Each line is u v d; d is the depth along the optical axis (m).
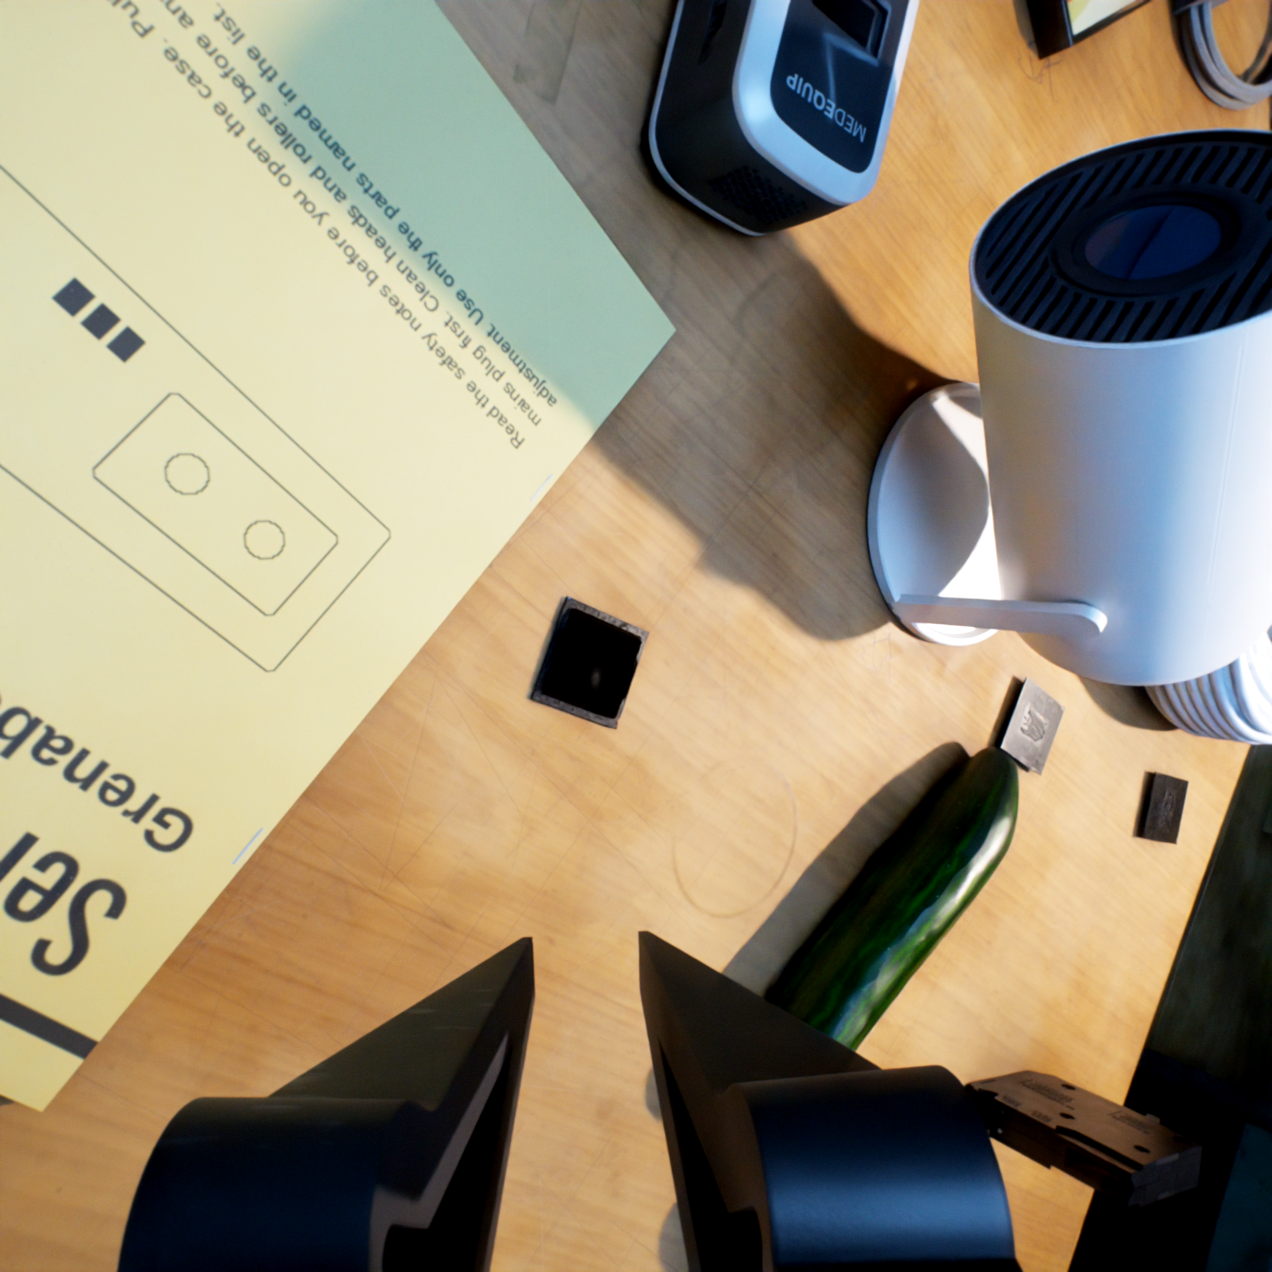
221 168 0.271
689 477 0.376
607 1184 0.381
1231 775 0.637
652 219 0.357
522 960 0.150
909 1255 0.084
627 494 0.361
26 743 0.256
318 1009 0.311
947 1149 0.086
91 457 0.259
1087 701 0.539
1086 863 0.551
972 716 0.485
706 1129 0.110
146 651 0.270
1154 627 0.375
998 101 0.458
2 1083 0.259
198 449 0.273
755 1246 0.119
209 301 0.272
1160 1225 2.193
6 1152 0.267
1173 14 0.528
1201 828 0.620
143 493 0.266
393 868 0.321
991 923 0.506
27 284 0.248
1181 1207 2.180
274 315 0.281
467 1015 0.128
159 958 0.278
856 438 0.425
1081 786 0.543
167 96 0.262
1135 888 0.582
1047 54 0.467
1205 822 0.623
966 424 0.458
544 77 0.329
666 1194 0.398
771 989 0.422
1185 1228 2.160
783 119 0.313
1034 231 0.334
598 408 0.343
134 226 0.260
